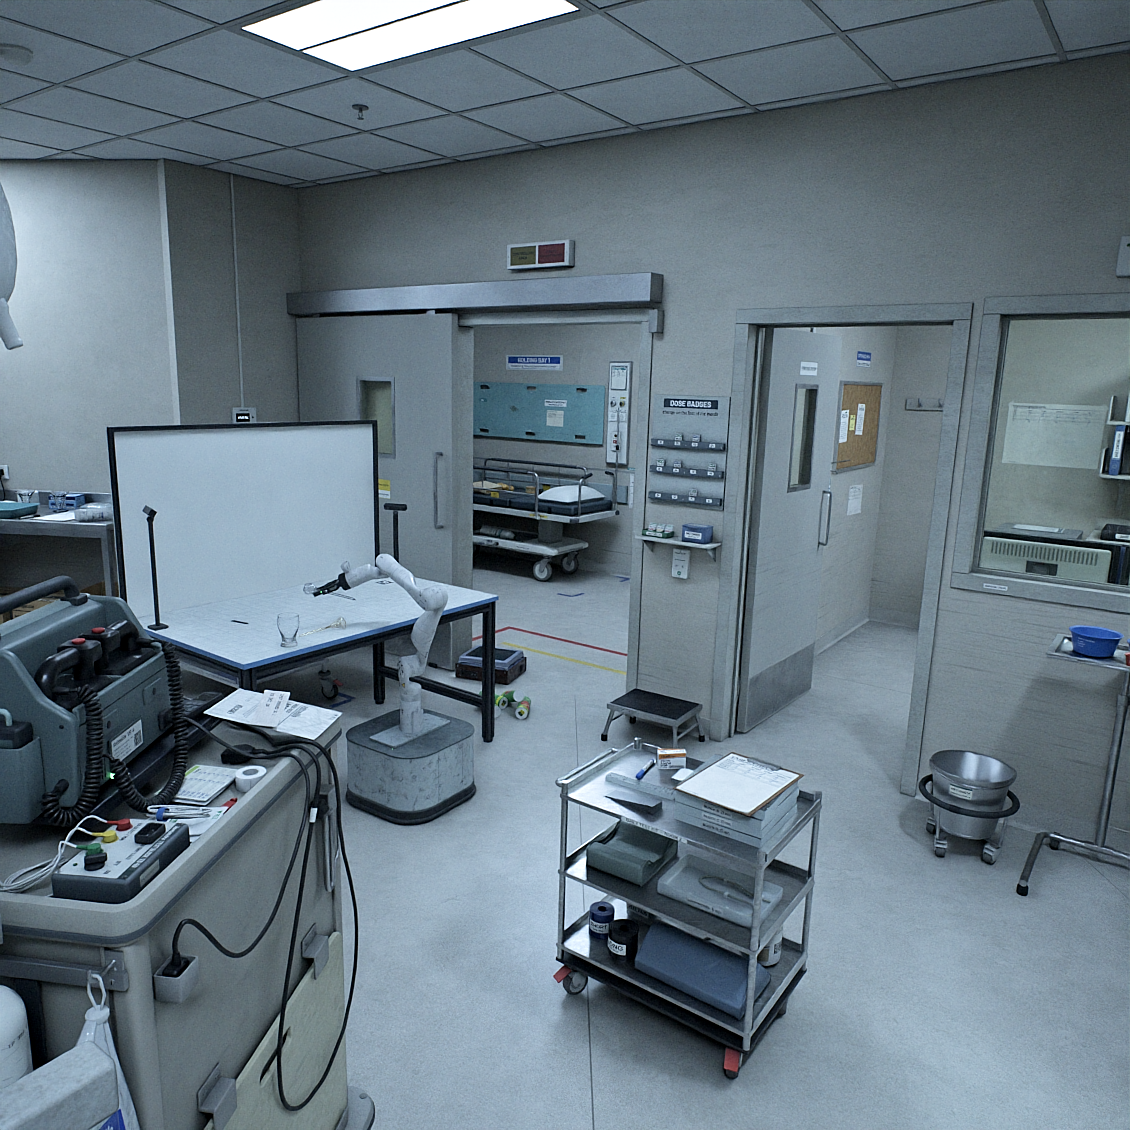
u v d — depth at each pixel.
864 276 3.756
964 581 3.695
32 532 5.019
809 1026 2.526
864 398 6.104
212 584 4.035
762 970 2.386
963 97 3.436
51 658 1.303
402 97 3.834
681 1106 2.235
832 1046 2.452
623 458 8.061
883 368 6.404
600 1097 2.257
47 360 5.388
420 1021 2.507
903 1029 2.523
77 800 1.292
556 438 8.481
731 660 4.472
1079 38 3.013
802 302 3.929
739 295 4.098
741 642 4.983
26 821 1.240
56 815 1.241
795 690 5.107
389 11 2.933
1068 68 3.223
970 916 3.074
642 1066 2.363
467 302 4.909
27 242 5.252
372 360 5.481
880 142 3.638
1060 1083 2.341
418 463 5.381
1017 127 3.345
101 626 1.540
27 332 5.366
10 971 1.147
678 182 4.191
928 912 3.091
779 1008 2.429
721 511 4.321
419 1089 2.268
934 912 3.092
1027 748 3.660
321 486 4.446
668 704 4.458
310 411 5.906
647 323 4.390
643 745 2.815
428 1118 2.180
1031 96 3.303
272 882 1.547
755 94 3.676
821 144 3.777
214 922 1.352
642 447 4.516
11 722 1.234
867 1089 2.304
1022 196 3.370
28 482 5.566
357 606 4.042
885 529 6.810
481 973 2.715
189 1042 1.298
